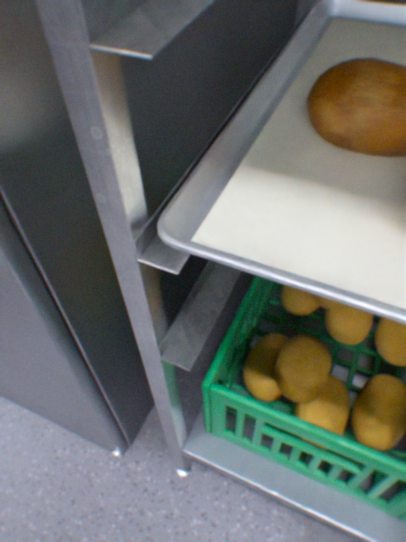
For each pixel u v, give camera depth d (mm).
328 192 349
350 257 305
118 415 614
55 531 746
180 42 445
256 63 683
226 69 579
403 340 686
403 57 482
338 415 619
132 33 203
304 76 465
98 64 210
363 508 604
